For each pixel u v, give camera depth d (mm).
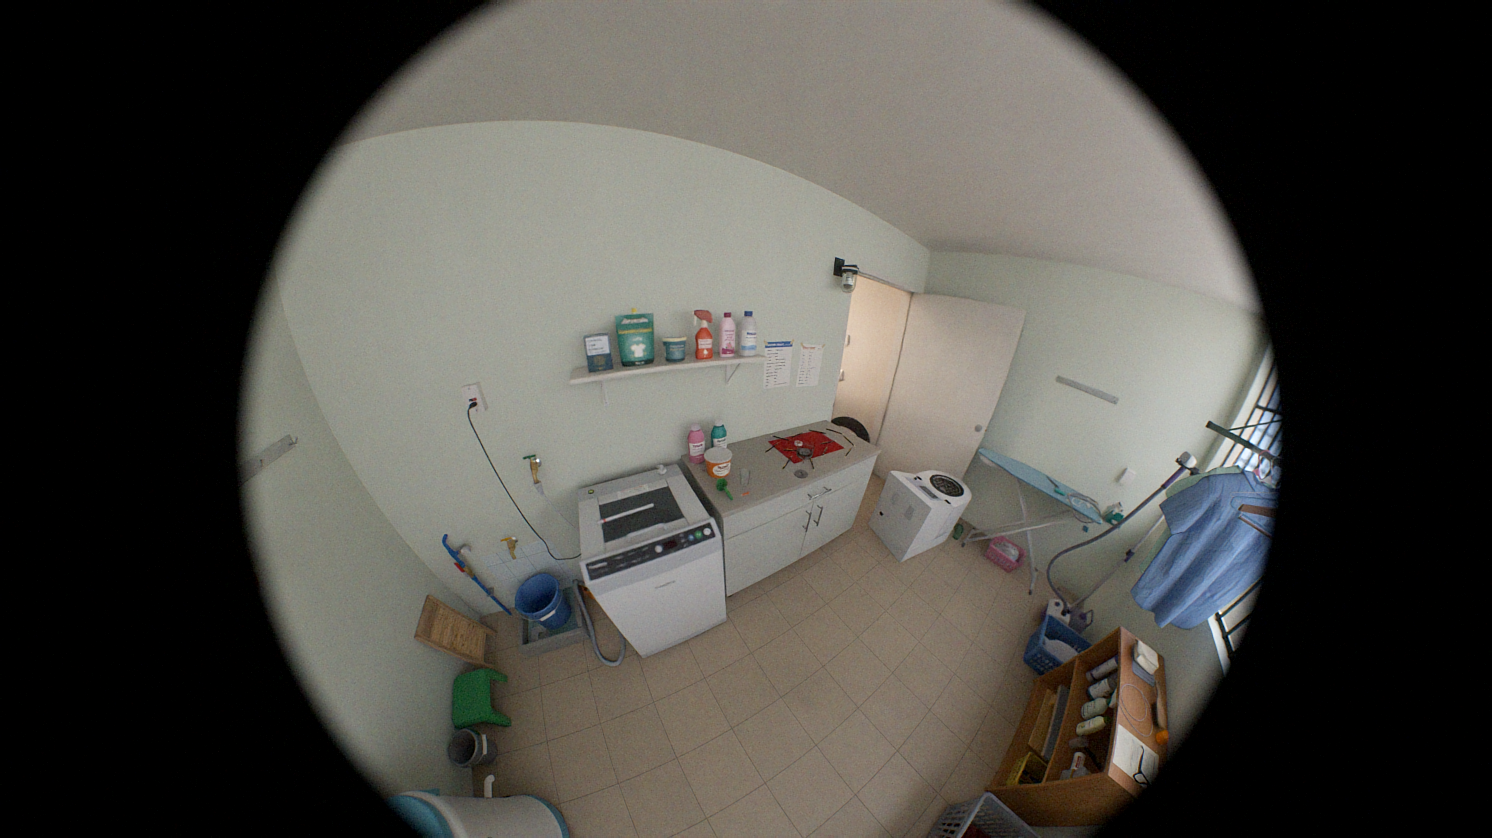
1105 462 1142
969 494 1841
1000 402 1804
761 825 522
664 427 1369
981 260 1591
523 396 906
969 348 1804
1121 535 1038
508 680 851
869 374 2953
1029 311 1417
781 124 652
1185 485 396
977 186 757
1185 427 633
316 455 324
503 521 1036
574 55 251
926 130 532
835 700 1025
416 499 725
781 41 291
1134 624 615
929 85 341
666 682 1069
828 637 1354
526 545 1154
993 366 1684
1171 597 367
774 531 1418
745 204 1029
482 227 545
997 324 1564
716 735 865
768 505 1274
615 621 893
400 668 415
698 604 1152
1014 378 1659
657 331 1126
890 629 1375
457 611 863
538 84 302
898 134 597
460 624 845
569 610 1259
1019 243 1136
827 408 2049
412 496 709
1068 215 629
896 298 2390
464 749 446
